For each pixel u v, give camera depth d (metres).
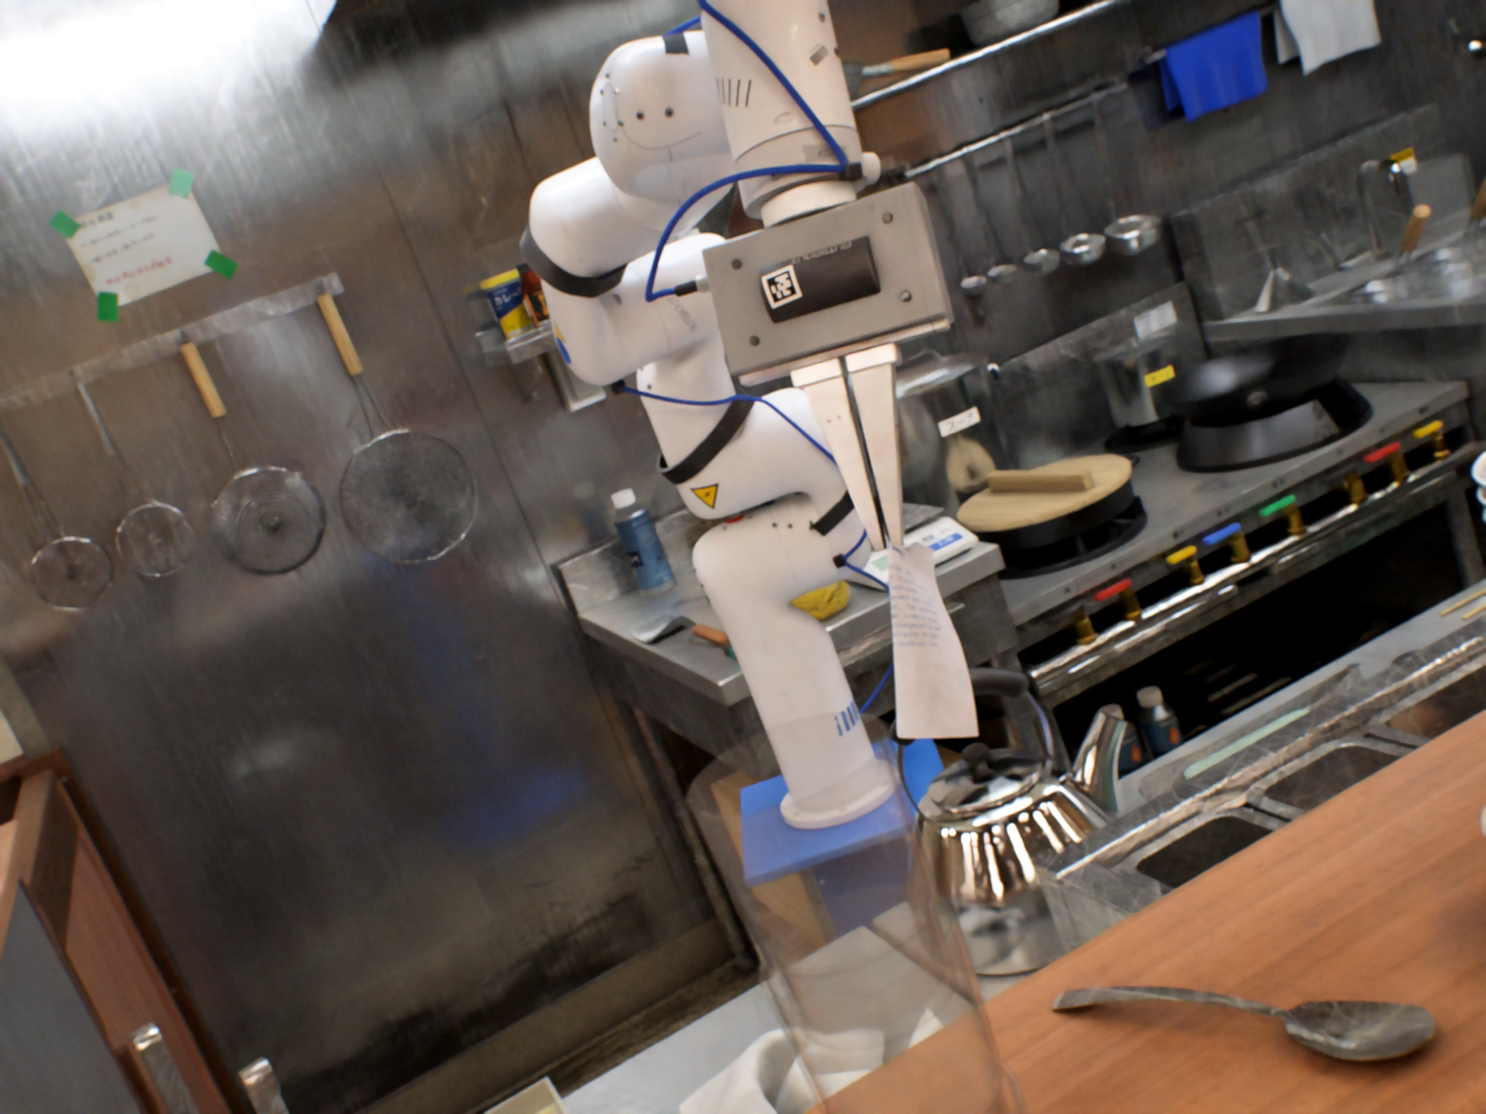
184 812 2.674
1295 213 3.281
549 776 2.912
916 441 2.808
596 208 1.181
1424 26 3.478
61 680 2.579
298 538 2.623
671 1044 1.314
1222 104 3.223
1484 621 1.152
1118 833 1.042
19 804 2.365
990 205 3.130
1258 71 3.252
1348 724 1.094
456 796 2.849
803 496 1.479
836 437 0.899
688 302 1.287
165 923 2.683
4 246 2.480
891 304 0.876
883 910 1.541
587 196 1.181
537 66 2.760
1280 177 3.256
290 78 2.610
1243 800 1.055
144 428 2.583
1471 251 3.014
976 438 2.812
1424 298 2.924
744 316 0.899
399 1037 2.860
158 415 2.589
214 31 2.560
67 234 2.509
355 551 2.732
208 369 2.610
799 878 2.574
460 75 2.712
